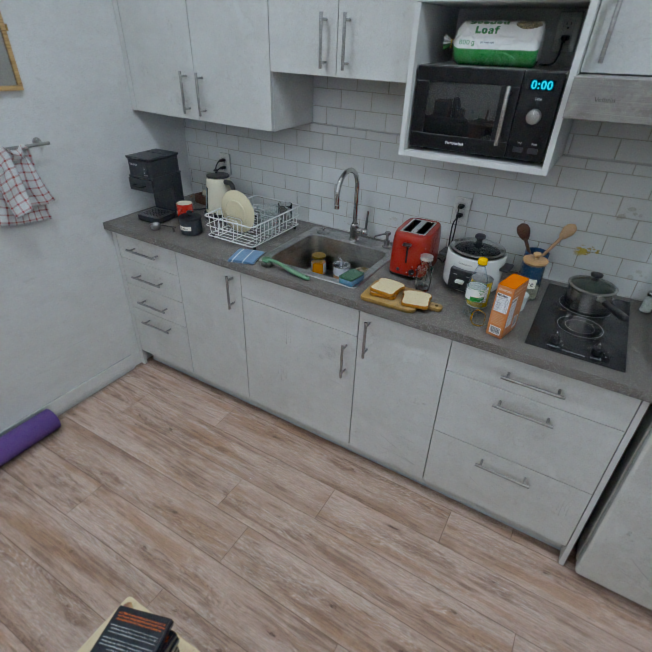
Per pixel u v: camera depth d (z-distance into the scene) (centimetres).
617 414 144.7
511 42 141.3
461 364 165.6
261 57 181.6
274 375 223.6
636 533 155.8
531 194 183.3
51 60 192.9
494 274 174.7
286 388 223.3
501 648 158.5
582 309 168.5
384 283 177.2
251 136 239.1
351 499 205.5
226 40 186.2
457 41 148.2
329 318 188.4
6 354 212.3
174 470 216.0
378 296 173.0
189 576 175.0
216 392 263.2
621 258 177.5
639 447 148.5
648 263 173.8
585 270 185.8
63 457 220.9
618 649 160.0
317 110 213.8
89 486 207.5
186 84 205.9
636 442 151.7
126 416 244.9
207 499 203.3
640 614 169.9
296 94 201.1
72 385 247.2
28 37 183.8
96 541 185.9
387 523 196.2
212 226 214.2
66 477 211.3
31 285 212.5
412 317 164.5
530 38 138.8
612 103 124.0
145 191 226.1
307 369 209.3
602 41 128.1
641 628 166.0
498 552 187.2
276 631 160.2
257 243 217.5
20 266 205.9
